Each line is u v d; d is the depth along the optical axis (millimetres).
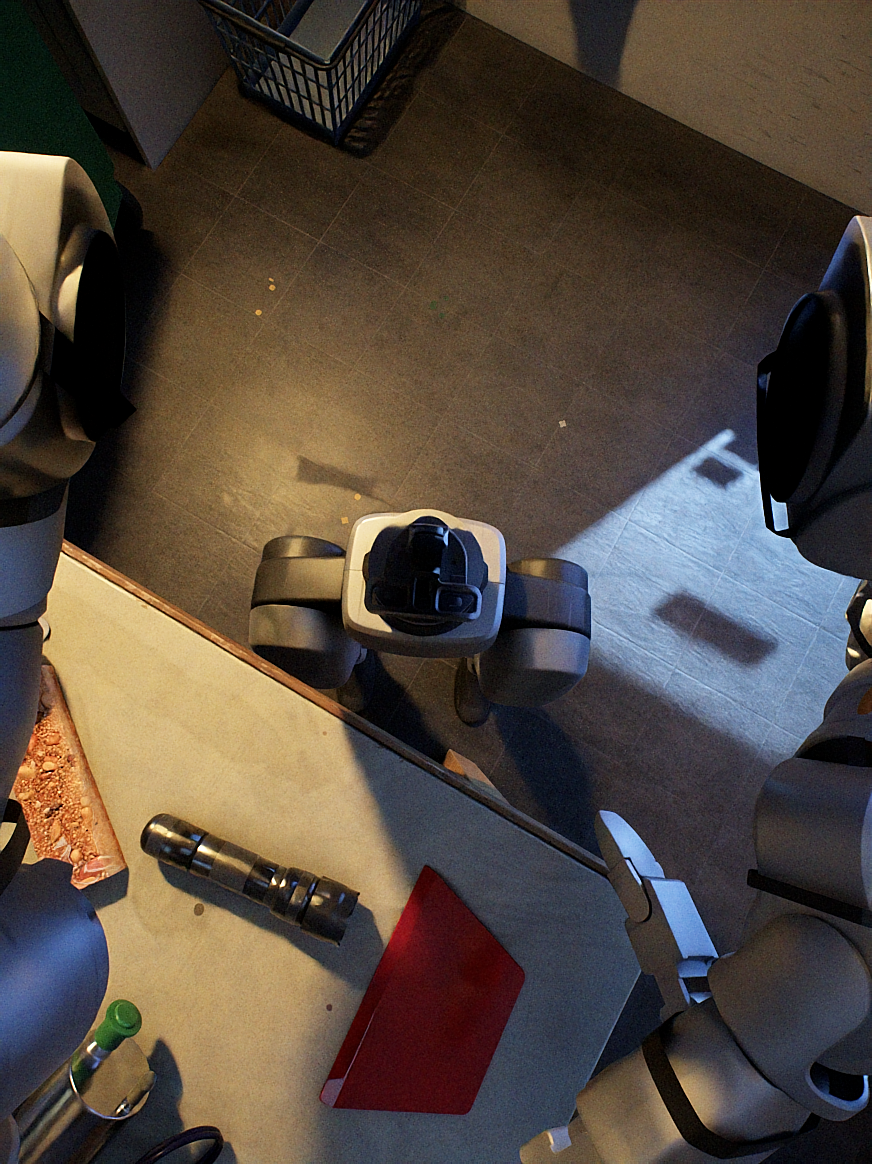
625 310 1360
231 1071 373
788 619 1268
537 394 1330
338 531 1282
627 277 1372
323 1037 376
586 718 1235
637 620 1264
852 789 221
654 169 1410
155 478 1293
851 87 1215
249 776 397
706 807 1214
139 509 1283
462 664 1210
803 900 219
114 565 1266
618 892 299
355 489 1295
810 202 1403
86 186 162
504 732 1229
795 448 176
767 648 1260
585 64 1424
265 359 1333
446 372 1334
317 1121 370
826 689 1249
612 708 1239
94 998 188
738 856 1202
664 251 1382
